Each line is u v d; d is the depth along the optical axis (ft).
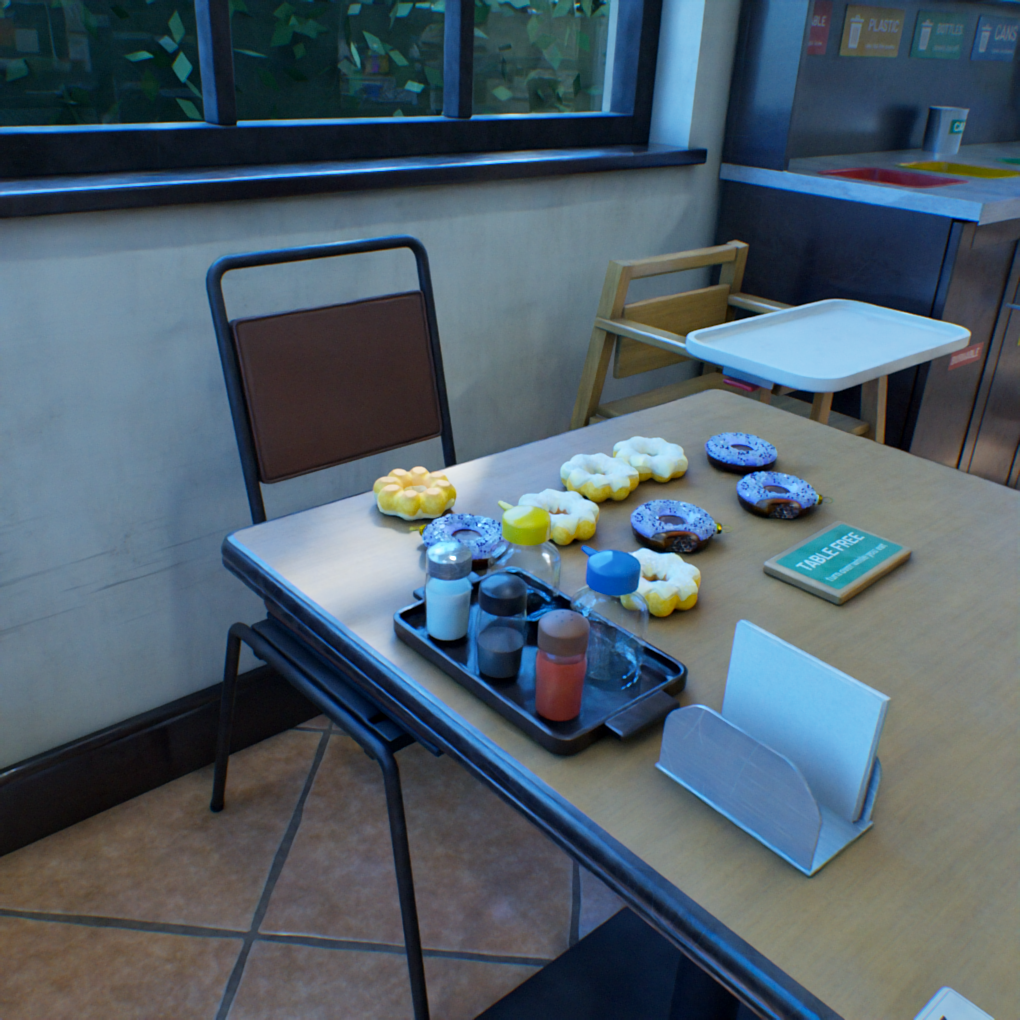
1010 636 2.679
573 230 6.030
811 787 2.056
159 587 5.013
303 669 4.071
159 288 4.461
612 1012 4.170
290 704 5.800
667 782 2.100
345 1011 4.211
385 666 2.441
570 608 2.652
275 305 4.876
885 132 7.724
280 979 4.338
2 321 4.075
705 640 2.598
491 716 2.275
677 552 3.032
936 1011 1.626
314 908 4.691
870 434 5.872
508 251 5.747
